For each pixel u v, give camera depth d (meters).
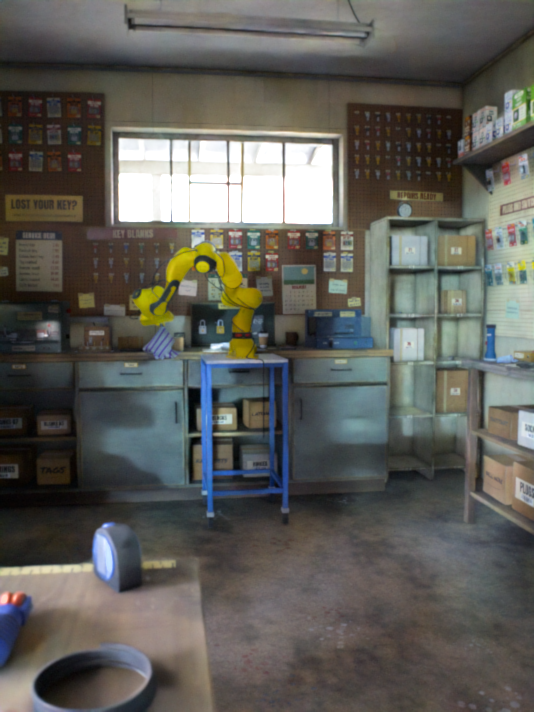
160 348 3.777
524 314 3.827
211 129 4.367
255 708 1.878
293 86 4.426
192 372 3.858
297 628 2.362
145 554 3.086
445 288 4.665
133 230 4.320
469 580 2.765
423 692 1.949
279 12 3.480
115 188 4.421
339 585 2.733
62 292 4.286
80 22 3.574
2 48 3.912
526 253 3.792
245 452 4.120
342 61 4.198
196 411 4.037
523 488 3.077
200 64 4.245
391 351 4.019
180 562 0.826
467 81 4.491
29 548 3.151
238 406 4.503
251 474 4.092
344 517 3.628
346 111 4.491
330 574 2.848
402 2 3.354
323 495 4.057
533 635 2.281
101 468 3.821
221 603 2.569
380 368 4.025
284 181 4.589
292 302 4.511
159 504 3.879
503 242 4.057
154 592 0.738
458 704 1.883
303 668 2.093
